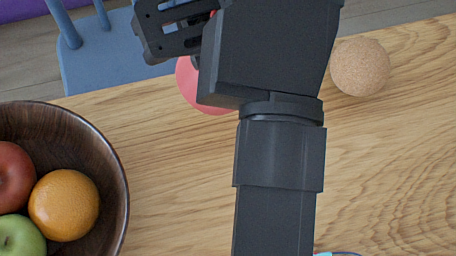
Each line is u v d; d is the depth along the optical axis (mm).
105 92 690
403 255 662
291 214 315
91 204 588
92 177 638
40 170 649
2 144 588
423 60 729
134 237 647
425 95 717
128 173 666
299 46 322
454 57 733
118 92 691
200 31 438
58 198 575
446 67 729
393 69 723
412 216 675
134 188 661
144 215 654
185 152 677
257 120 320
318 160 318
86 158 639
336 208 671
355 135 697
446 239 670
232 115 693
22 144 642
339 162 686
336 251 658
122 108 686
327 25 329
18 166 583
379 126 702
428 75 724
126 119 683
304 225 315
